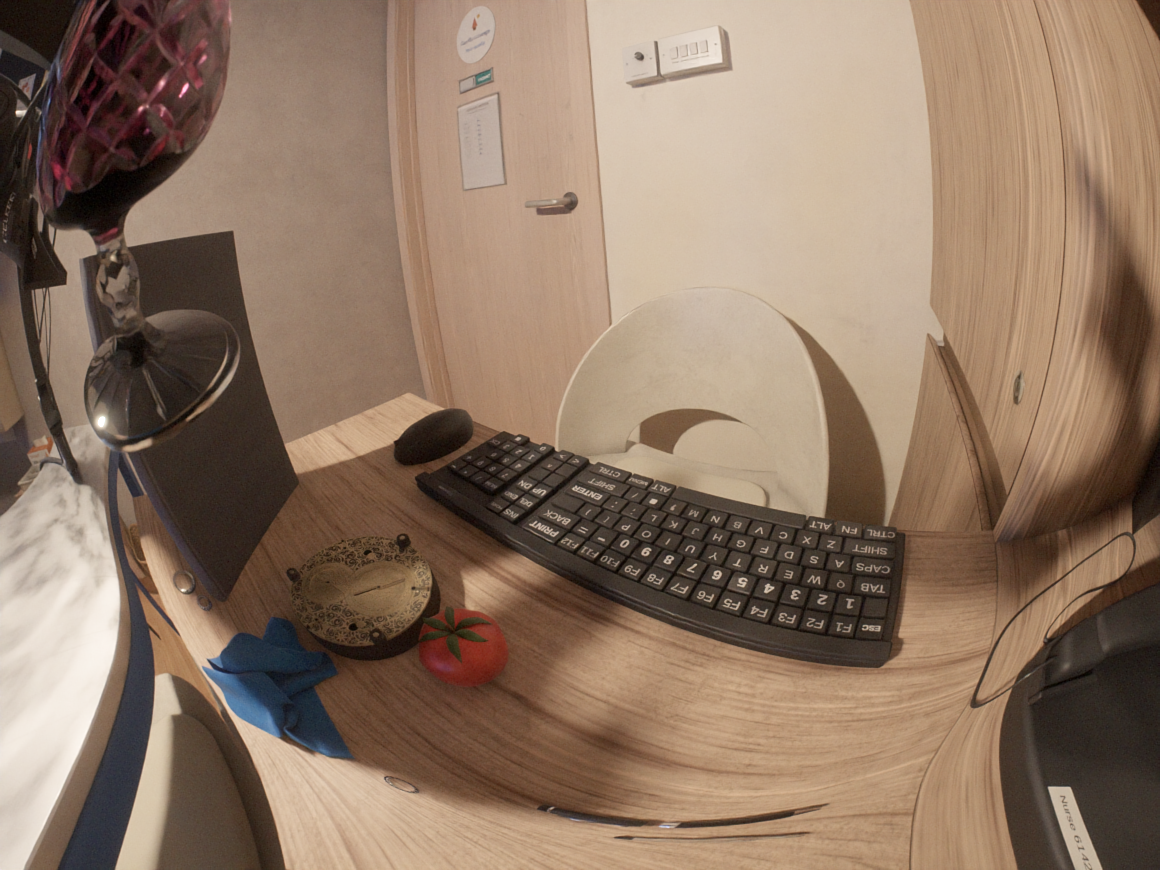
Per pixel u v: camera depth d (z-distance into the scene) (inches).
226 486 9.17
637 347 36.23
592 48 39.59
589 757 4.36
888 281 28.97
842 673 5.66
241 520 9.24
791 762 3.14
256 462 11.43
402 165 60.55
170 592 3.71
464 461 15.95
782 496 27.74
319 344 51.88
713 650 7.44
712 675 6.66
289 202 48.17
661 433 42.54
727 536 10.91
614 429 36.20
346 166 55.48
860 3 26.27
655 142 37.79
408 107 60.68
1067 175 6.52
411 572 9.39
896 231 28.14
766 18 30.49
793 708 5.05
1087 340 6.13
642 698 6.20
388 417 20.69
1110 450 4.99
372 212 59.61
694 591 9.18
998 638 3.61
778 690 5.76
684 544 10.82
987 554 7.28
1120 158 4.90
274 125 45.33
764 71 31.51
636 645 7.89
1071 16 4.94
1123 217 5.10
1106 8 3.57
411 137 61.18
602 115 40.27
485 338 60.11
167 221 33.00
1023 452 7.82
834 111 29.20
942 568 7.73
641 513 12.43
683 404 35.58
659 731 5.13
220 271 11.48
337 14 50.98
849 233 30.15
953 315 19.60
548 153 48.34
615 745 4.76
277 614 6.75
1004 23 8.70
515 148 51.01
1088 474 5.56
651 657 7.46
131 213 27.96
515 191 52.08
